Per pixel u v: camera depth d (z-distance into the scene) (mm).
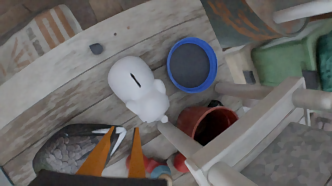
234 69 1272
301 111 341
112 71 386
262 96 402
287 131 310
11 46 745
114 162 532
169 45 528
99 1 467
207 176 269
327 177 181
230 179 222
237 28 584
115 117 508
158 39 513
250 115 304
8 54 746
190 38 525
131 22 476
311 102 273
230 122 502
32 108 417
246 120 298
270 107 291
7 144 398
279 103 292
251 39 648
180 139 389
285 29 514
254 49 1028
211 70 579
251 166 290
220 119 539
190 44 548
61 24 835
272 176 246
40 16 779
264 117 281
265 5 467
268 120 299
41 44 814
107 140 178
